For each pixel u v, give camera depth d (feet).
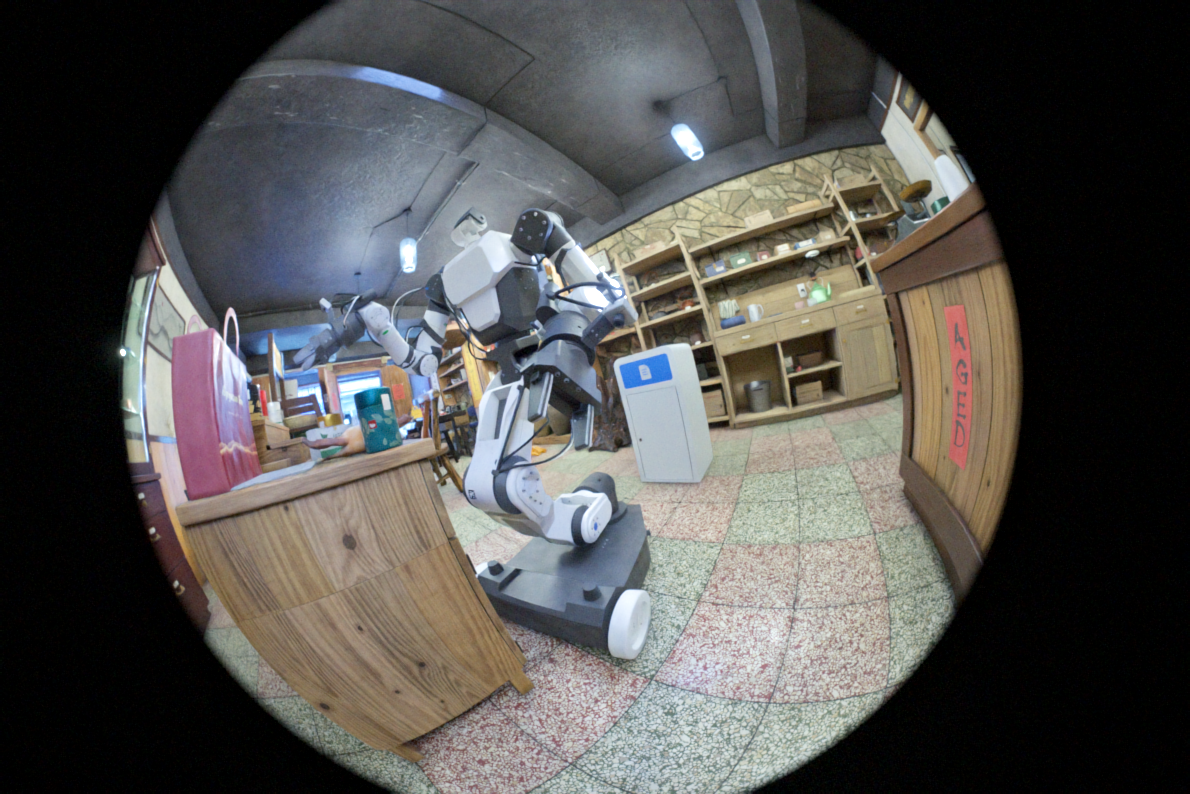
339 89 1.285
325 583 0.655
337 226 5.214
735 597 1.691
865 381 3.912
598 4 1.257
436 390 6.641
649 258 7.534
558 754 0.492
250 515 0.477
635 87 3.631
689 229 7.500
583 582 1.918
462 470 10.116
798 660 0.675
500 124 3.929
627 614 1.468
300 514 0.697
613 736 0.631
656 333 8.904
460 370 16.002
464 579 1.241
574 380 1.046
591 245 9.860
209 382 0.440
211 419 0.431
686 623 1.626
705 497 3.822
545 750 0.532
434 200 6.260
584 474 6.698
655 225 8.159
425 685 0.712
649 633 1.649
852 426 3.547
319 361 1.704
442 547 1.217
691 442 4.425
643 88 3.654
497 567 2.250
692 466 4.462
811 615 1.003
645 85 3.551
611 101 4.096
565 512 2.395
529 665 1.479
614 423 8.467
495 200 7.267
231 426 0.624
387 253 7.783
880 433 2.695
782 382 6.063
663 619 1.774
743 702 0.582
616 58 2.745
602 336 1.210
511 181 6.576
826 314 4.420
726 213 6.587
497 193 6.952
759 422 6.049
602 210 8.156
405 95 2.207
